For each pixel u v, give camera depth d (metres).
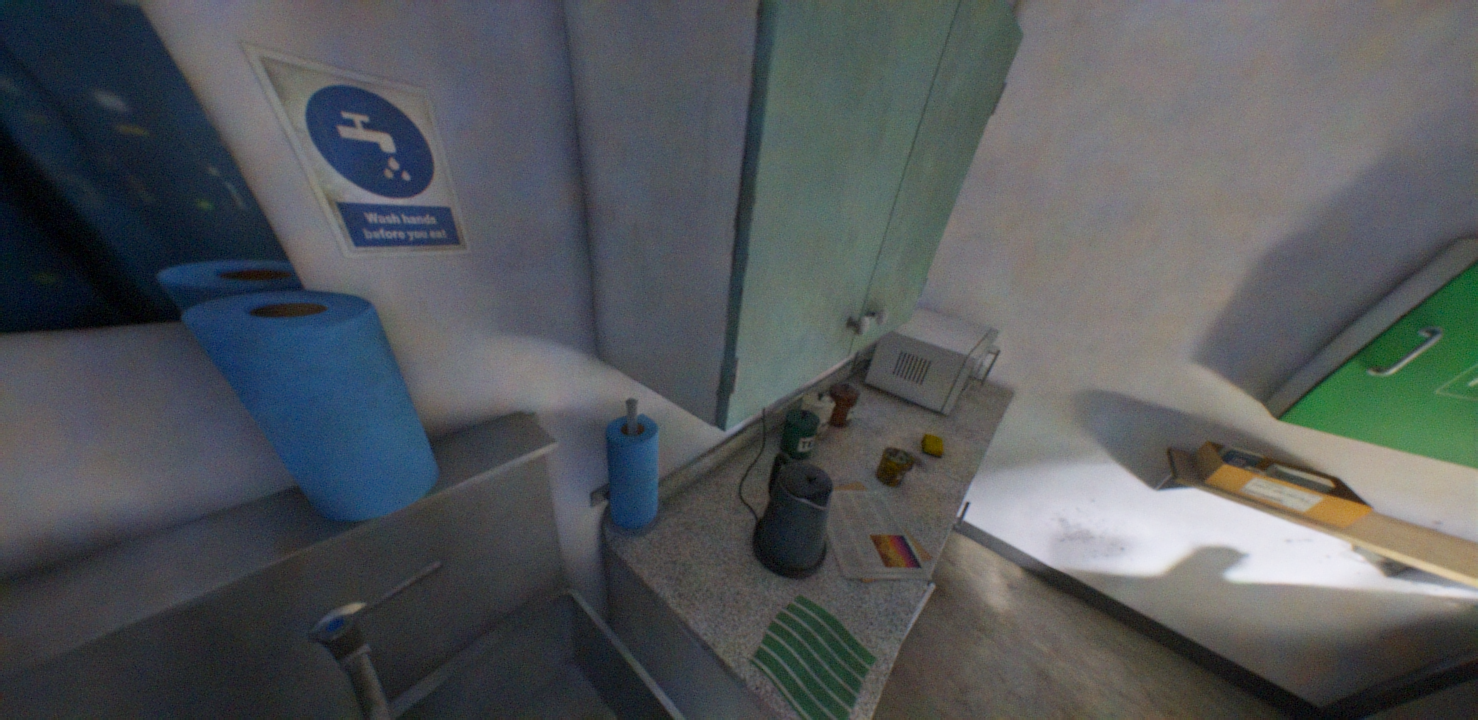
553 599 0.818
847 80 0.435
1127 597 1.922
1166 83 1.375
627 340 0.618
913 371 1.608
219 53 0.334
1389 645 1.541
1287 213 1.329
